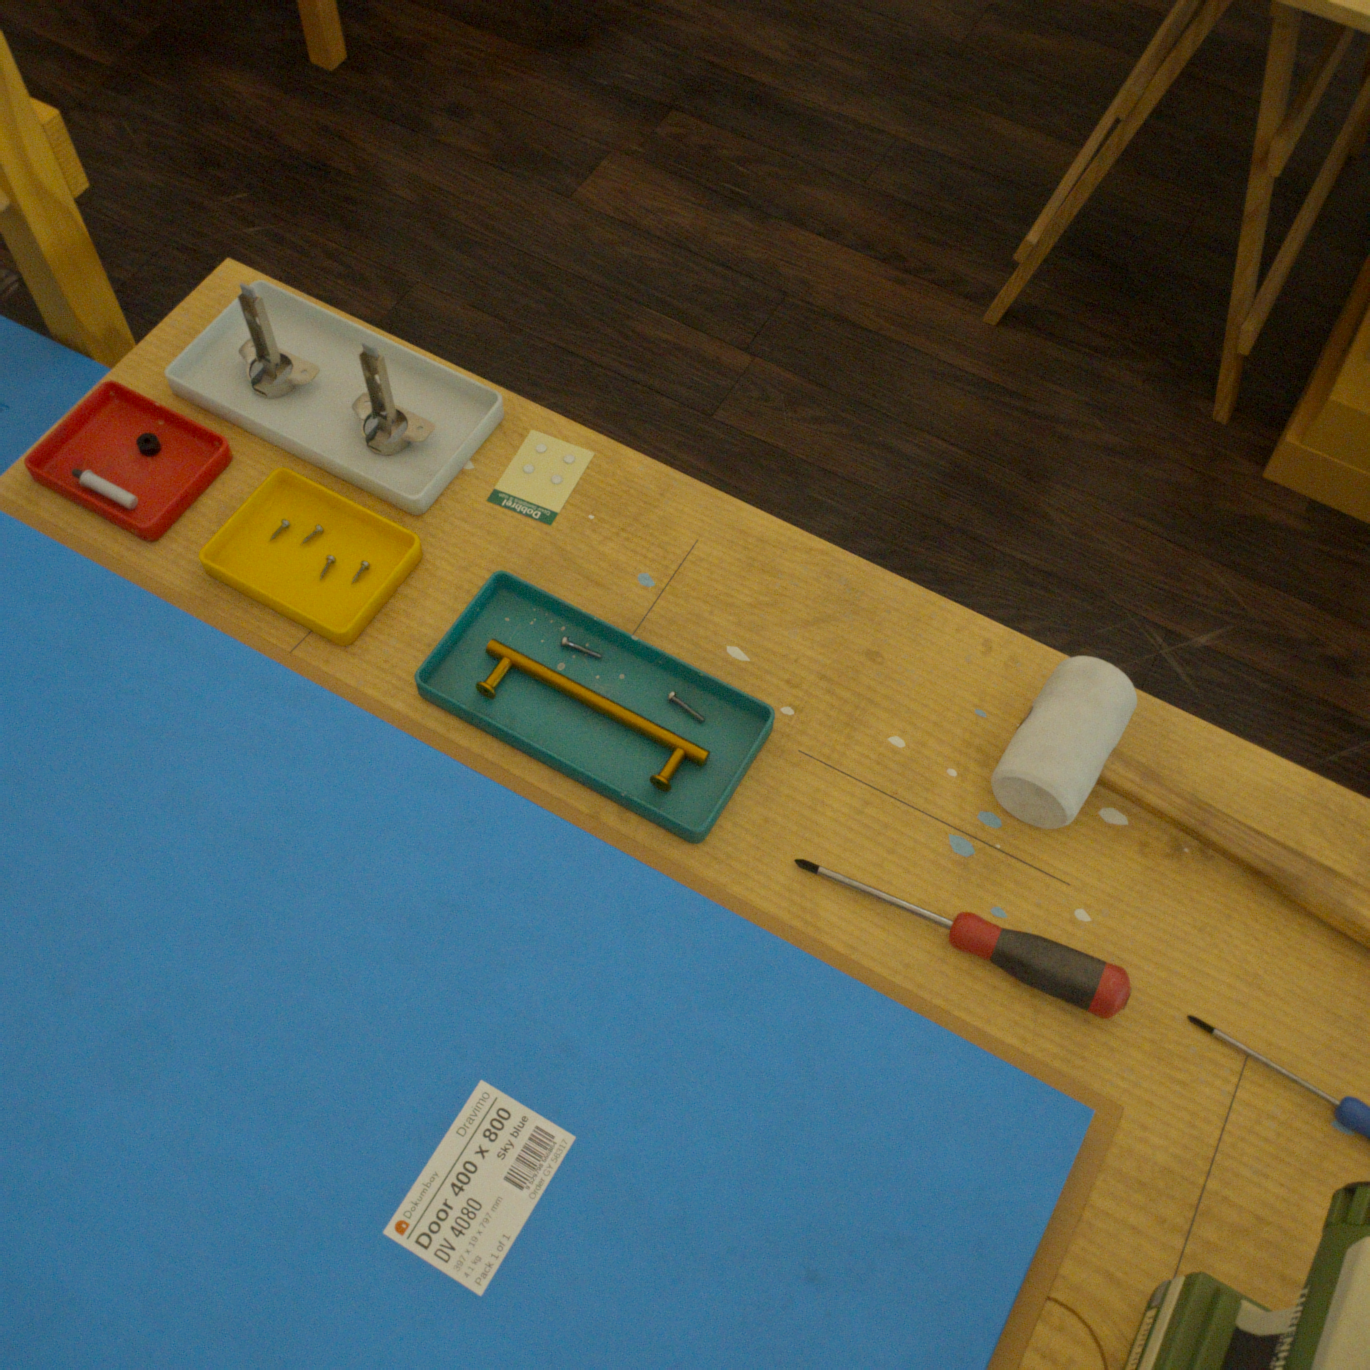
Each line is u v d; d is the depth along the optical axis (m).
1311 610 1.908
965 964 0.836
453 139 2.310
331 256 2.173
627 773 0.887
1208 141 2.365
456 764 0.866
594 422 2.028
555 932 0.815
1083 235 2.246
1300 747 1.804
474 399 1.029
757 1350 0.711
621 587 0.959
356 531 0.971
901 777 0.895
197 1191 0.740
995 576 1.919
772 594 0.960
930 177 2.301
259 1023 0.784
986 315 2.134
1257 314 1.917
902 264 2.202
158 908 0.815
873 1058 0.785
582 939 0.813
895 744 0.906
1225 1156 0.786
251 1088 0.766
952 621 0.954
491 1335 0.710
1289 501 1.998
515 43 2.433
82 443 1.001
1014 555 1.937
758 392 2.066
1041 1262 0.753
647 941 0.814
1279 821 0.888
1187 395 2.089
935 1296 0.726
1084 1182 0.774
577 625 0.937
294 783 0.856
